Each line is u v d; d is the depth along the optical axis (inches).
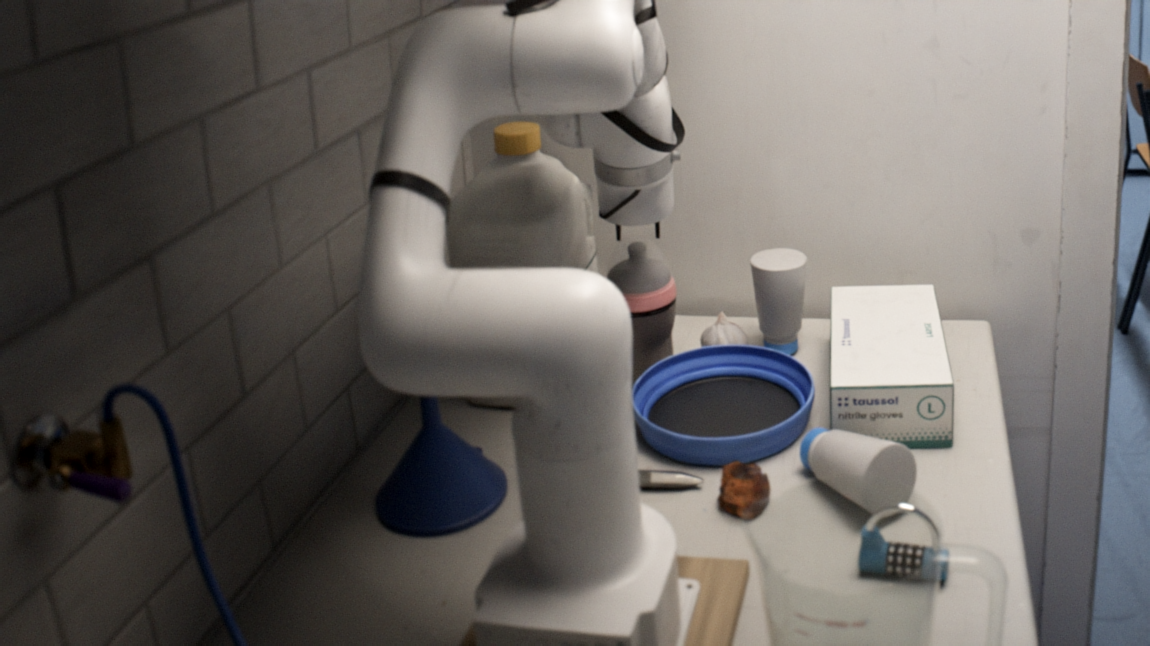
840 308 44.04
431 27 28.79
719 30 47.34
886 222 48.76
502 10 29.44
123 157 25.17
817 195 48.59
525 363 24.58
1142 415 104.52
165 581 25.62
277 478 31.50
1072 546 51.13
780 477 36.62
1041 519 51.39
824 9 47.09
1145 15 170.33
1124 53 47.21
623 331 25.82
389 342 24.27
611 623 24.64
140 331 25.50
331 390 35.24
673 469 36.93
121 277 24.89
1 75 21.08
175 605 25.85
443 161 27.87
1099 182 47.77
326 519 32.91
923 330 42.14
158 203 26.51
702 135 48.19
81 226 23.49
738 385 42.57
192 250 27.92
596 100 29.36
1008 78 47.50
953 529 33.82
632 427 26.68
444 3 45.41
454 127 28.46
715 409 40.57
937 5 46.98
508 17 29.15
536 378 24.71
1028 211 48.56
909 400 38.05
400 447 37.41
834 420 38.04
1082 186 47.82
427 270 25.55
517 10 29.23
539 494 25.40
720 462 37.04
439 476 33.28
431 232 26.59
